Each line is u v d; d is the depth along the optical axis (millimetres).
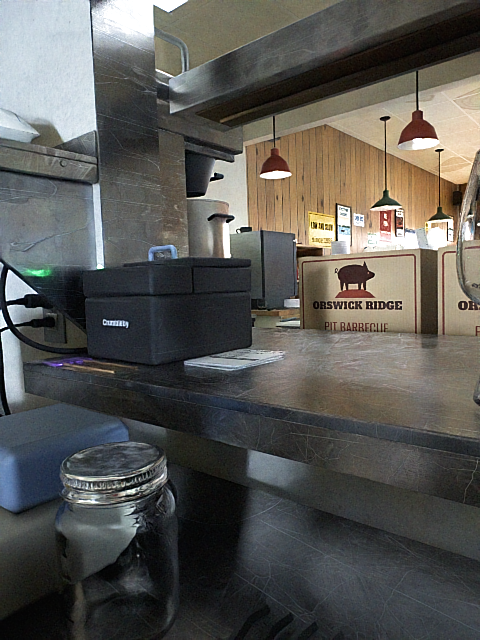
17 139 732
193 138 1327
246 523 471
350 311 951
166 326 578
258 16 2849
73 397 568
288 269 3956
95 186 745
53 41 791
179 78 860
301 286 1021
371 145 6530
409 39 628
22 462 339
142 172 795
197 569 397
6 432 379
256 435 388
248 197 4528
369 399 378
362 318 936
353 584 371
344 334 842
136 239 788
